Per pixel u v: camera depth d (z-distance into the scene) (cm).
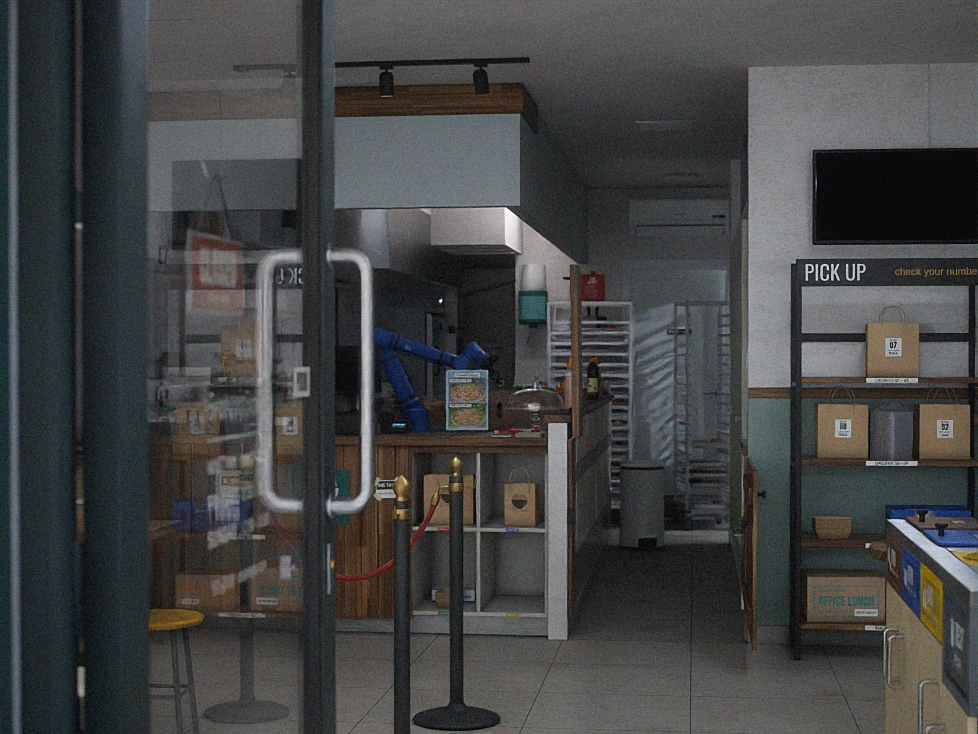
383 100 784.0
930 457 698.7
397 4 602.0
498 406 908.9
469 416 784.1
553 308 1276.7
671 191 1269.6
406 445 757.1
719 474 1212.6
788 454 733.8
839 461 693.1
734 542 977.7
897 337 698.9
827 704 608.2
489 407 892.7
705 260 1265.5
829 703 609.9
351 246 1014.6
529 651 719.2
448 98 779.8
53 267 155.0
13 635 154.9
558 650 721.6
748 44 679.6
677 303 1248.2
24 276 155.4
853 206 716.6
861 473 729.6
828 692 629.9
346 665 686.7
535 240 1284.3
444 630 763.7
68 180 157.3
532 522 761.6
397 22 634.8
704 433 1284.9
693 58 712.2
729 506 1115.9
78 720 163.5
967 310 722.3
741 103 839.9
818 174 718.4
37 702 155.8
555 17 625.5
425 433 793.0
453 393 782.5
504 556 810.1
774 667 680.9
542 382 1284.9
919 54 700.8
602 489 1037.3
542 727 572.0
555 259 1282.4
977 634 282.8
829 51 694.7
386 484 761.4
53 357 155.1
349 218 1014.5
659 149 1029.3
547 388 916.2
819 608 701.5
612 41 673.6
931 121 723.2
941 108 722.5
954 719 298.8
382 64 717.5
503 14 620.0
